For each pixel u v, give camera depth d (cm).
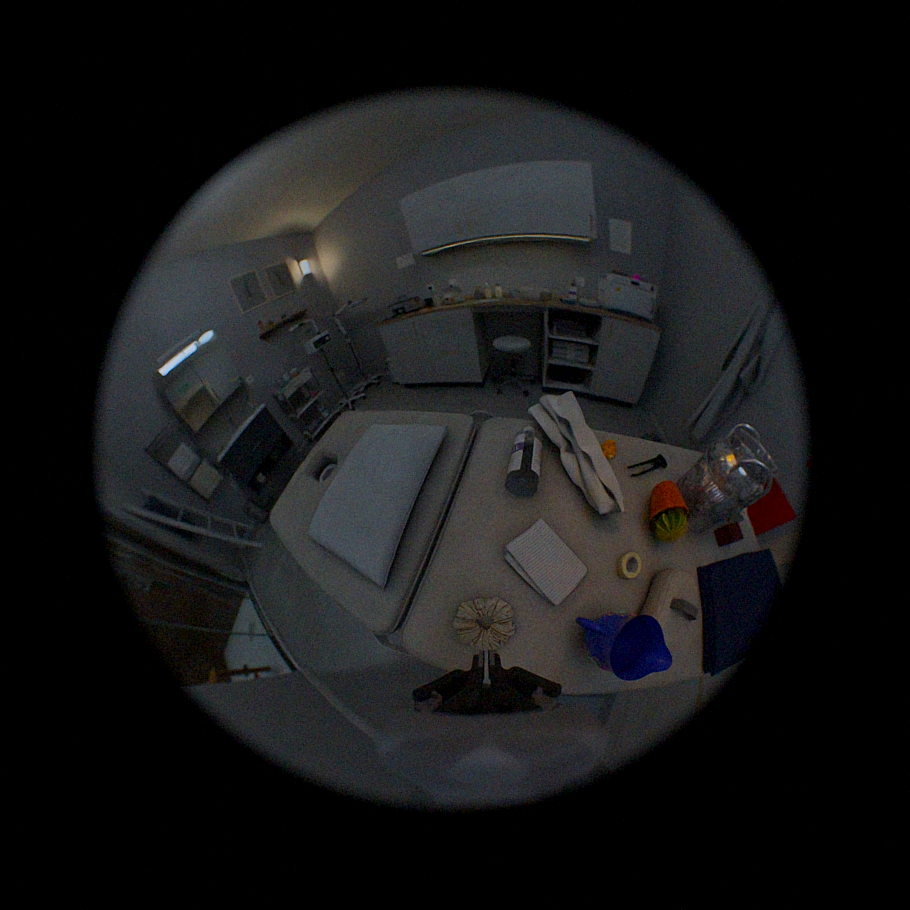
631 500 29.2
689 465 25.8
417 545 36.9
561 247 74.4
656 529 20.2
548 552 27.6
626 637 10.4
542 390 162.1
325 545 34.0
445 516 45.2
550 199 34.7
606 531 27.5
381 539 32.1
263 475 116.4
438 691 6.5
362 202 61.5
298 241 77.3
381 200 62.3
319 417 201.1
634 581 18.1
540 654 16.1
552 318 119.9
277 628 51.3
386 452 45.1
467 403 172.3
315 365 184.1
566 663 13.1
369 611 26.7
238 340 78.7
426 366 180.1
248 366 99.7
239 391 97.0
